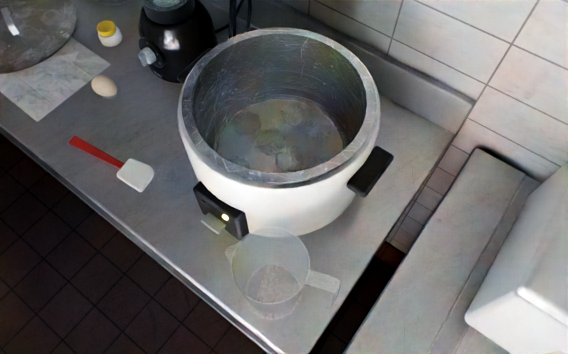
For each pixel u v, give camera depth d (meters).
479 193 0.840
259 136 0.819
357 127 0.748
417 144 0.896
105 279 1.641
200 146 0.637
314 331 0.722
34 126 0.933
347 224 0.813
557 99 0.723
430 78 0.852
